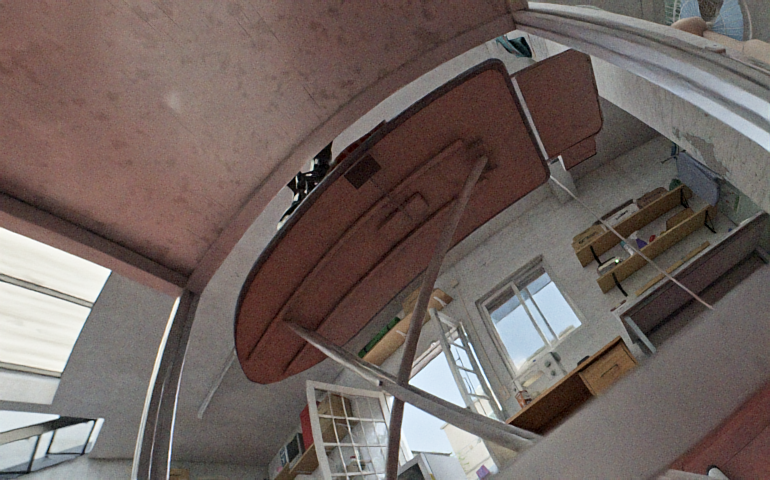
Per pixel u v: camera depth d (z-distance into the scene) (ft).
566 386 5.760
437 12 0.960
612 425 0.323
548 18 1.002
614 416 0.327
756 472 1.164
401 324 7.189
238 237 0.722
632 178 9.690
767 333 0.366
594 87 2.085
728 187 7.849
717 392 0.338
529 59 5.557
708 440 3.765
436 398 1.292
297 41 0.492
